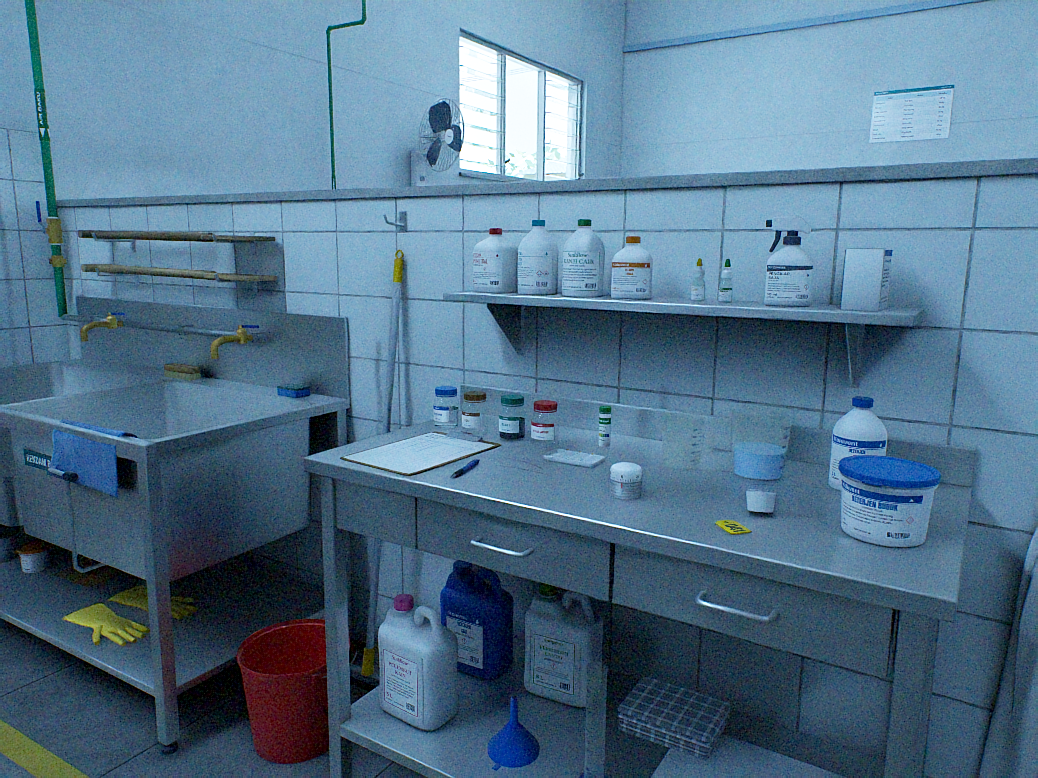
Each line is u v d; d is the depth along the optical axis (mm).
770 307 1561
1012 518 1546
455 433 1918
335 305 2466
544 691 1932
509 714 1874
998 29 6071
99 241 2880
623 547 1355
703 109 7367
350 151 4660
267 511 2290
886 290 1534
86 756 2049
